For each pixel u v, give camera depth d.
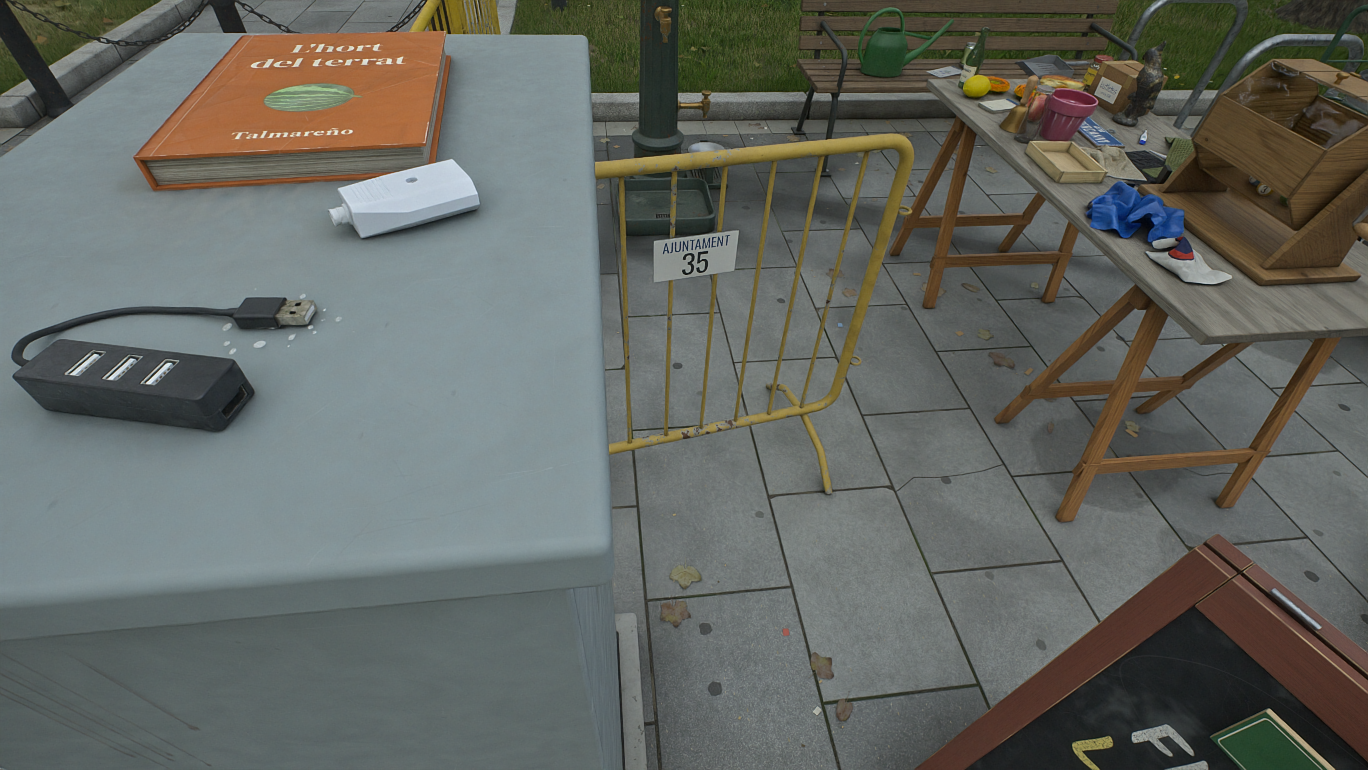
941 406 2.199
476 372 0.257
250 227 0.327
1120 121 2.102
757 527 1.821
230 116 0.374
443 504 0.212
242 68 0.429
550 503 0.213
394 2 5.399
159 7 4.675
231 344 0.263
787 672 1.533
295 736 0.342
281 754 0.359
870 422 2.132
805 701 1.487
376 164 0.365
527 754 0.414
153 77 0.464
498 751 0.402
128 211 0.333
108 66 4.055
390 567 0.197
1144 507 1.924
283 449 0.225
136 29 4.330
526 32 4.549
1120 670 0.845
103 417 0.233
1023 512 1.894
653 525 1.813
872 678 1.531
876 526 1.839
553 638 0.292
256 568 0.193
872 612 1.651
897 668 1.550
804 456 2.016
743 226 3.004
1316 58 4.895
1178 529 1.872
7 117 3.397
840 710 1.474
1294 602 0.707
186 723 0.311
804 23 3.284
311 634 0.261
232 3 3.304
